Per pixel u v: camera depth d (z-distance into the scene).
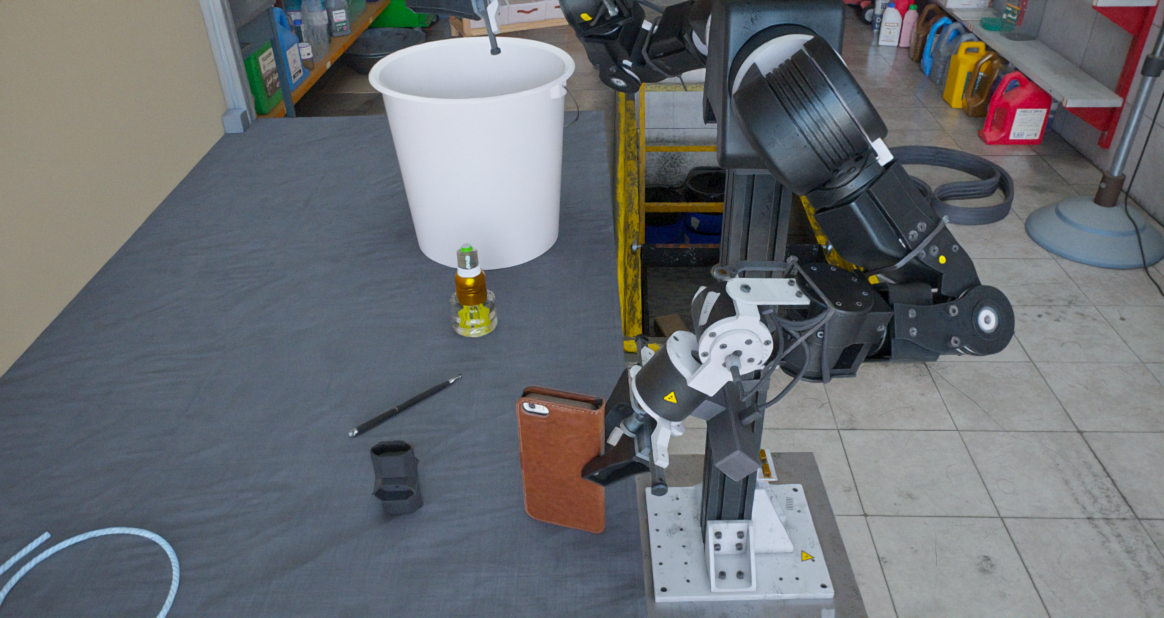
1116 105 3.153
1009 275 2.693
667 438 0.674
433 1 0.965
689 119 5.109
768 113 0.658
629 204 3.327
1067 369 2.283
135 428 0.928
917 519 1.848
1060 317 2.491
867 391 2.219
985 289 0.693
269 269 1.213
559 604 0.727
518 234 1.180
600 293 1.144
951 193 3.126
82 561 0.774
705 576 1.146
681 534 1.208
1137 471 1.959
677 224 5.144
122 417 0.944
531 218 1.179
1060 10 3.646
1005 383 2.238
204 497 0.839
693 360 0.671
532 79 1.256
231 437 0.913
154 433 0.920
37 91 1.090
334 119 1.713
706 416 0.704
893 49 4.730
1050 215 2.881
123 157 1.290
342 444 0.901
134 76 1.328
